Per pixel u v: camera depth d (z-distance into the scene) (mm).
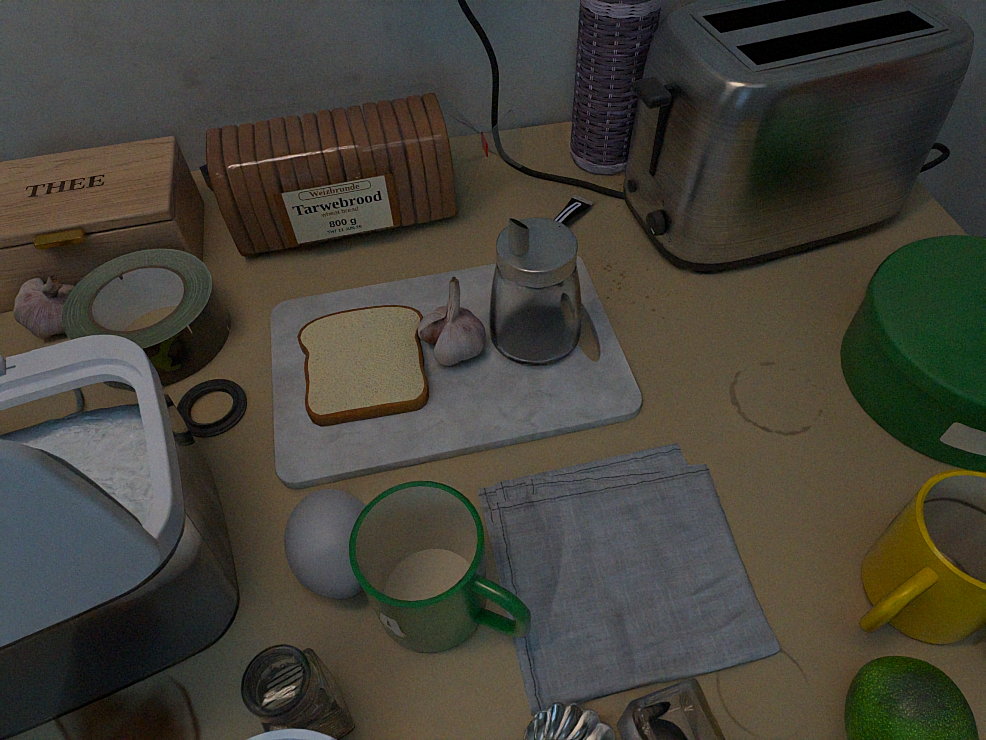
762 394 589
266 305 667
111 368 449
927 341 520
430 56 764
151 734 438
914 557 419
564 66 803
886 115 584
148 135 772
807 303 653
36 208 630
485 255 703
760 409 580
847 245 700
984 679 447
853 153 604
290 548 459
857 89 555
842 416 574
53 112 734
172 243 654
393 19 726
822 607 478
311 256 708
